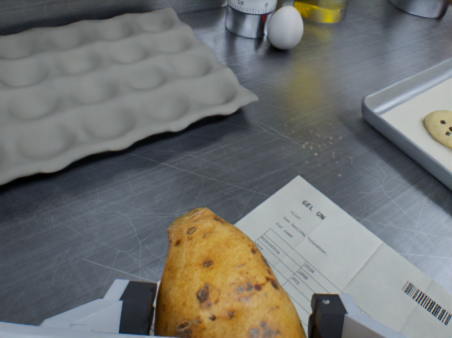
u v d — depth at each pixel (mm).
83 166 304
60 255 244
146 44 426
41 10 418
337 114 413
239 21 496
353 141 383
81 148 293
